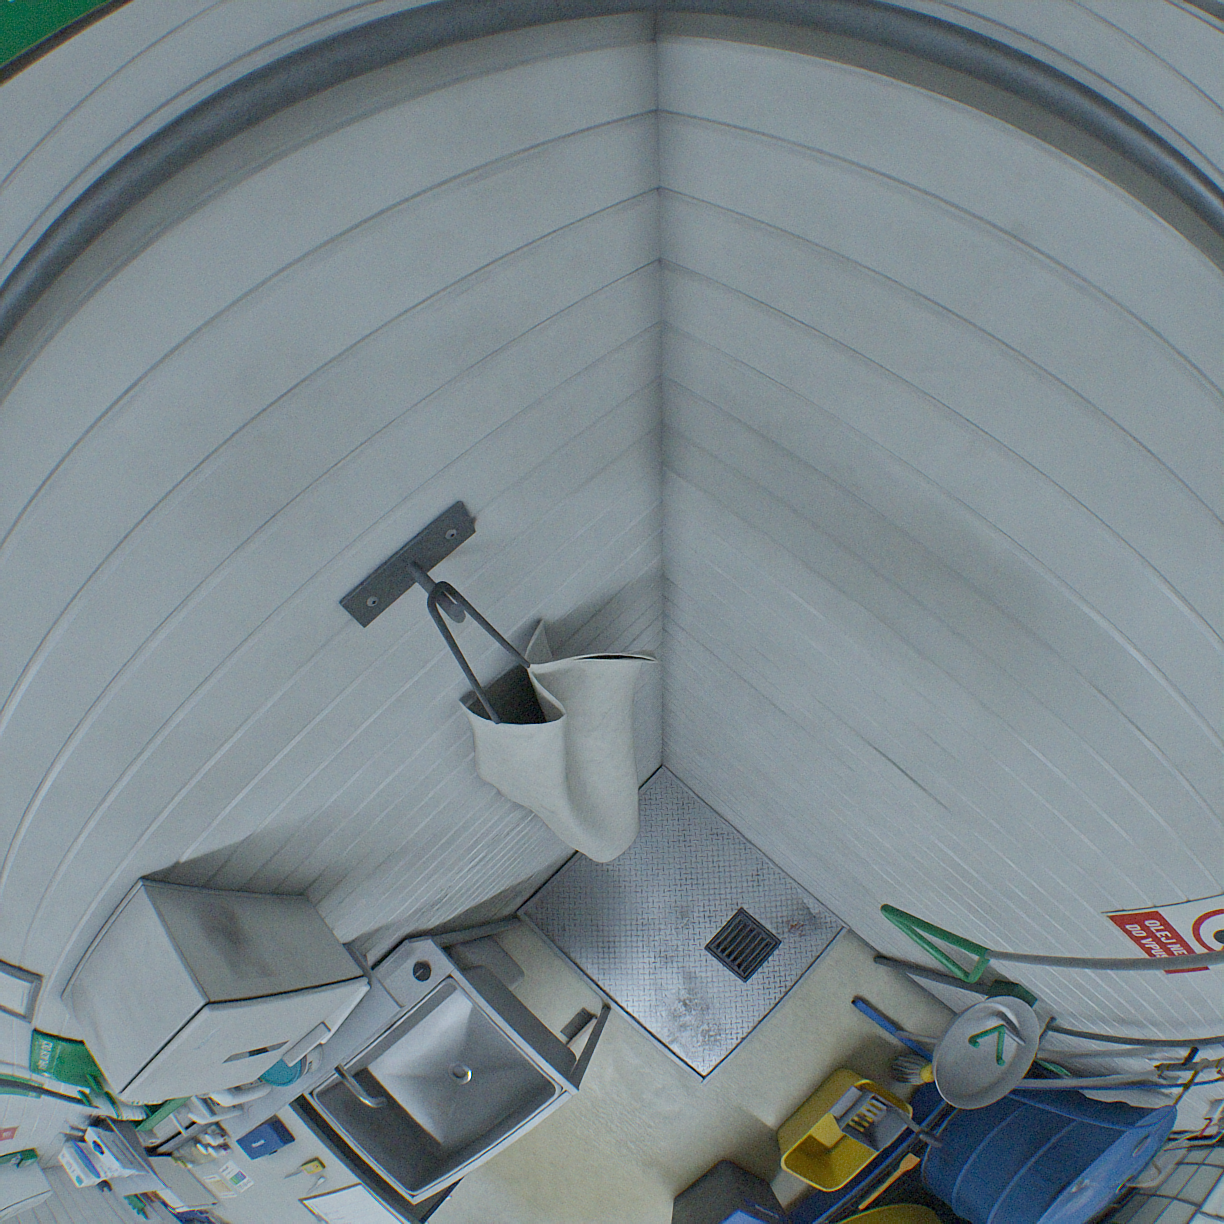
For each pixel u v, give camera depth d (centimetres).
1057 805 48.2
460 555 46.0
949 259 24.2
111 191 8.3
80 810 25.6
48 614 18.9
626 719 82.2
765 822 153.6
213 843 40.5
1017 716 45.4
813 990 176.3
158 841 34.2
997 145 17.1
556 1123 155.2
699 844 196.4
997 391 27.9
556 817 84.4
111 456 18.6
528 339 36.1
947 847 75.4
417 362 30.5
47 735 21.2
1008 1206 60.4
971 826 65.5
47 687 20.3
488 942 154.9
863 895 132.9
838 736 78.2
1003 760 51.2
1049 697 40.6
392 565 39.6
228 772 37.9
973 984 111.3
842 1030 168.2
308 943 51.4
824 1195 123.7
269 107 11.2
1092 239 17.1
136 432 19.2
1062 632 35.5
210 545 26.6
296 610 35.1
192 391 20.6
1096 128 10.1
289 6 8.5
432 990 107.6
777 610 66.6
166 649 27.5
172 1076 28.2
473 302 30.5
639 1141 151.6
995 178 18.7
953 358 28.7
